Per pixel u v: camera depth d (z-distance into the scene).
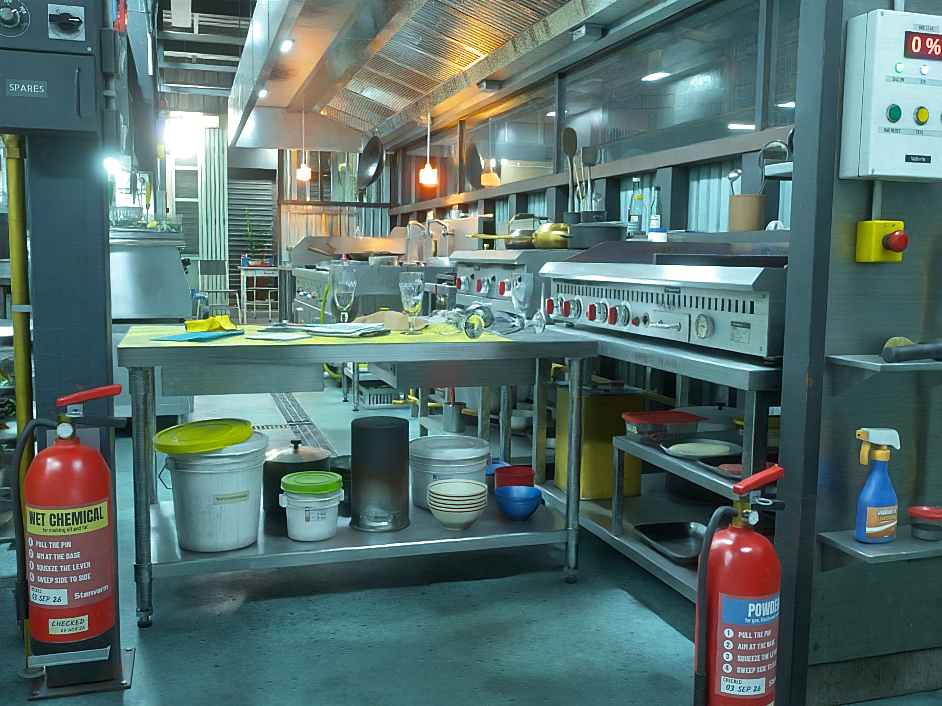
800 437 1.812
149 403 2.760
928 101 1.719
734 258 2.621
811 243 1.770
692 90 14.017
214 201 12.351
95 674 1.949
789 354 1.841
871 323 1.835
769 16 3.573
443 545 2.484
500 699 1.923
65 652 1.754
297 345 2.277
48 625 1.749
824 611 1.873
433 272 5.412
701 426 2.901
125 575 2.627
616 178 4.916
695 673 1.759
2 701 1.884
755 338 1.958
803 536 1.826
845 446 1.847
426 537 2.499
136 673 2.018
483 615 2.372
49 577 1.738
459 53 6.015
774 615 1.739
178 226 4.769
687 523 2.613
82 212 1.849
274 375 2.495
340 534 2.515
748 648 1.722
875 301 1.833
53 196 1.830
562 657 2.130
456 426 3.929
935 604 1.962
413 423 5.069
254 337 2.380
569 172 5.081
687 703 1.918
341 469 2.780
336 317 2.832
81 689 1.924
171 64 8.110
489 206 6.903
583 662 2.105
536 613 2.391
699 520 2.737
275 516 2.678
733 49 8.097
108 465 1.915
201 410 5.388
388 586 2.570
